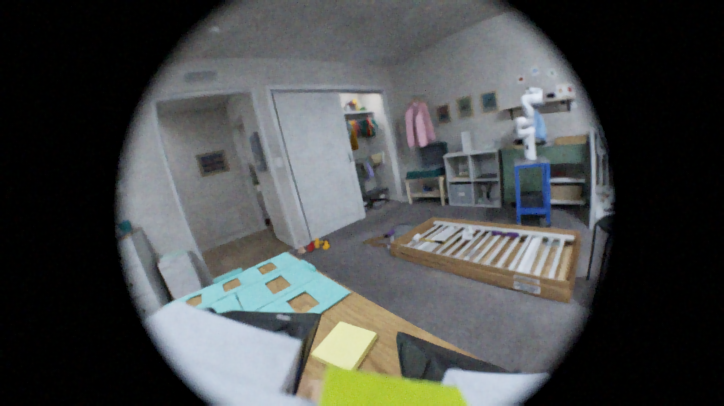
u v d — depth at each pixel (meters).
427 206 3.534
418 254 1.912
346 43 2.619
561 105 2.189
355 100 3.993
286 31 2.055
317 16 1.930
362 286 1.774
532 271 1.413
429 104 3.494
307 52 2.626
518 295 1.273
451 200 3.339
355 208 3.527
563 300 1.097
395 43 2.875
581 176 2.125
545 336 0.943
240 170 4.062
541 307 1.127
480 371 0.068
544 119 2.387
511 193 2.591
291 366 0.052
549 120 2.348
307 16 1.892
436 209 3.287
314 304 0.461
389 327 0.357
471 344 1.043
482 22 2.487
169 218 1.990
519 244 1.808
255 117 2.649
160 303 1.584
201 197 3.660
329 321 0.401
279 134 2.664
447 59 3.025
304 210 2.961
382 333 0.348
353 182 3.468
